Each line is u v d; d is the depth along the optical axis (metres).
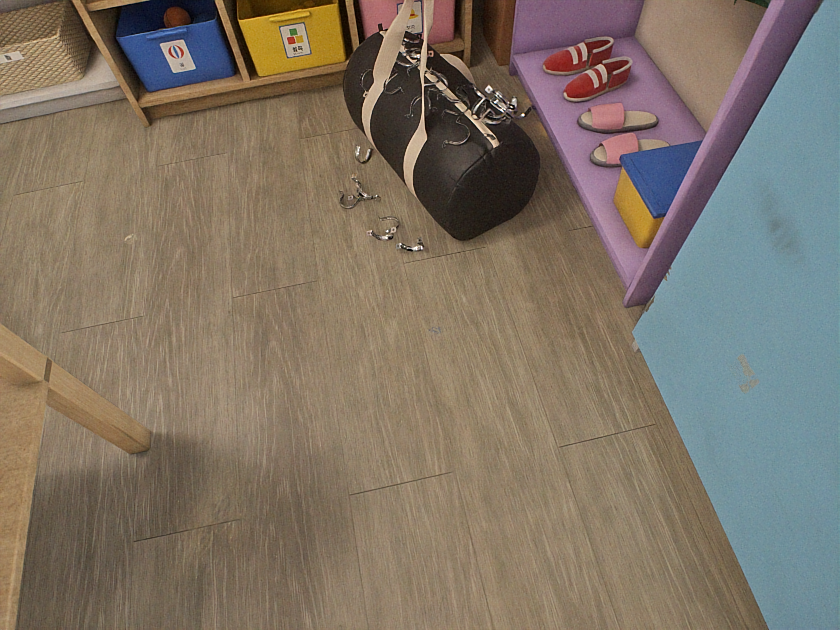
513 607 0.822
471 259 1.170
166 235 1.247
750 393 0.682
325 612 0.830
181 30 1.279
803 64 0.499
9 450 0.658
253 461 0.960
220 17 1.345
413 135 1.095
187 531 0.901
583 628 0.802
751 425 0.692
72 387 0.774
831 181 0.497
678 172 1.022
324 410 1.005
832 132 0.484
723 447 0.766
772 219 0.584
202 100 1.458
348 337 1.083
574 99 1.313
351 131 1.403
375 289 1.141
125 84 1.340
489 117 1.030
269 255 1.201
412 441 0.967
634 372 1.016
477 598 0.831
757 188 0.597
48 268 1.213
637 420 0.967
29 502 0.634
